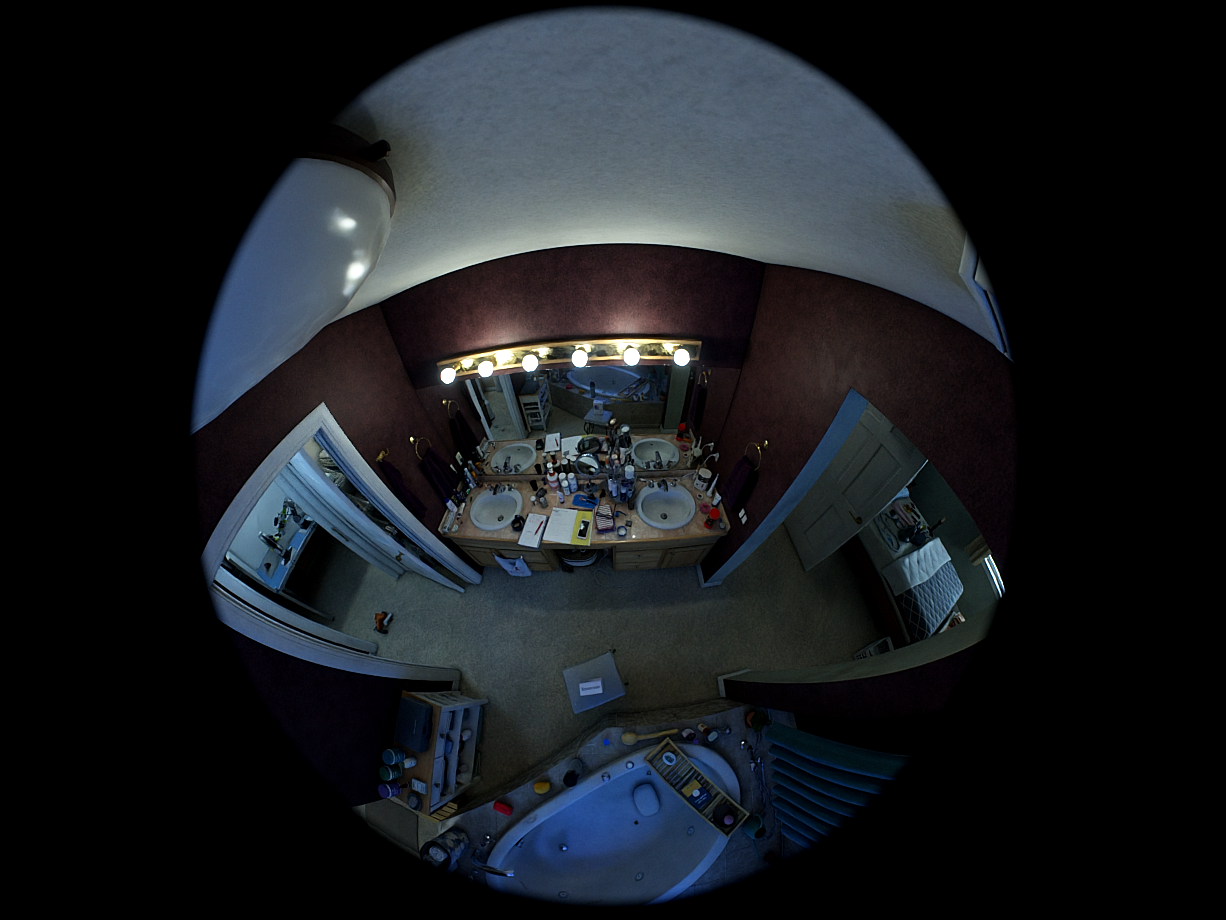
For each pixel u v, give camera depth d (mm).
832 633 1361
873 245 145
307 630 685
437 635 1587
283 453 420
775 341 932
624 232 587
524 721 1175
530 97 51
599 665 1212
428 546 1411
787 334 835
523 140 95
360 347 814
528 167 142
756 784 514
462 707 951
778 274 792
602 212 352
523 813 482
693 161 133
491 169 128
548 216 345
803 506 2033
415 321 1006
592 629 1761
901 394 346
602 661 1232
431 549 1448
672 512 1852
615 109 70
